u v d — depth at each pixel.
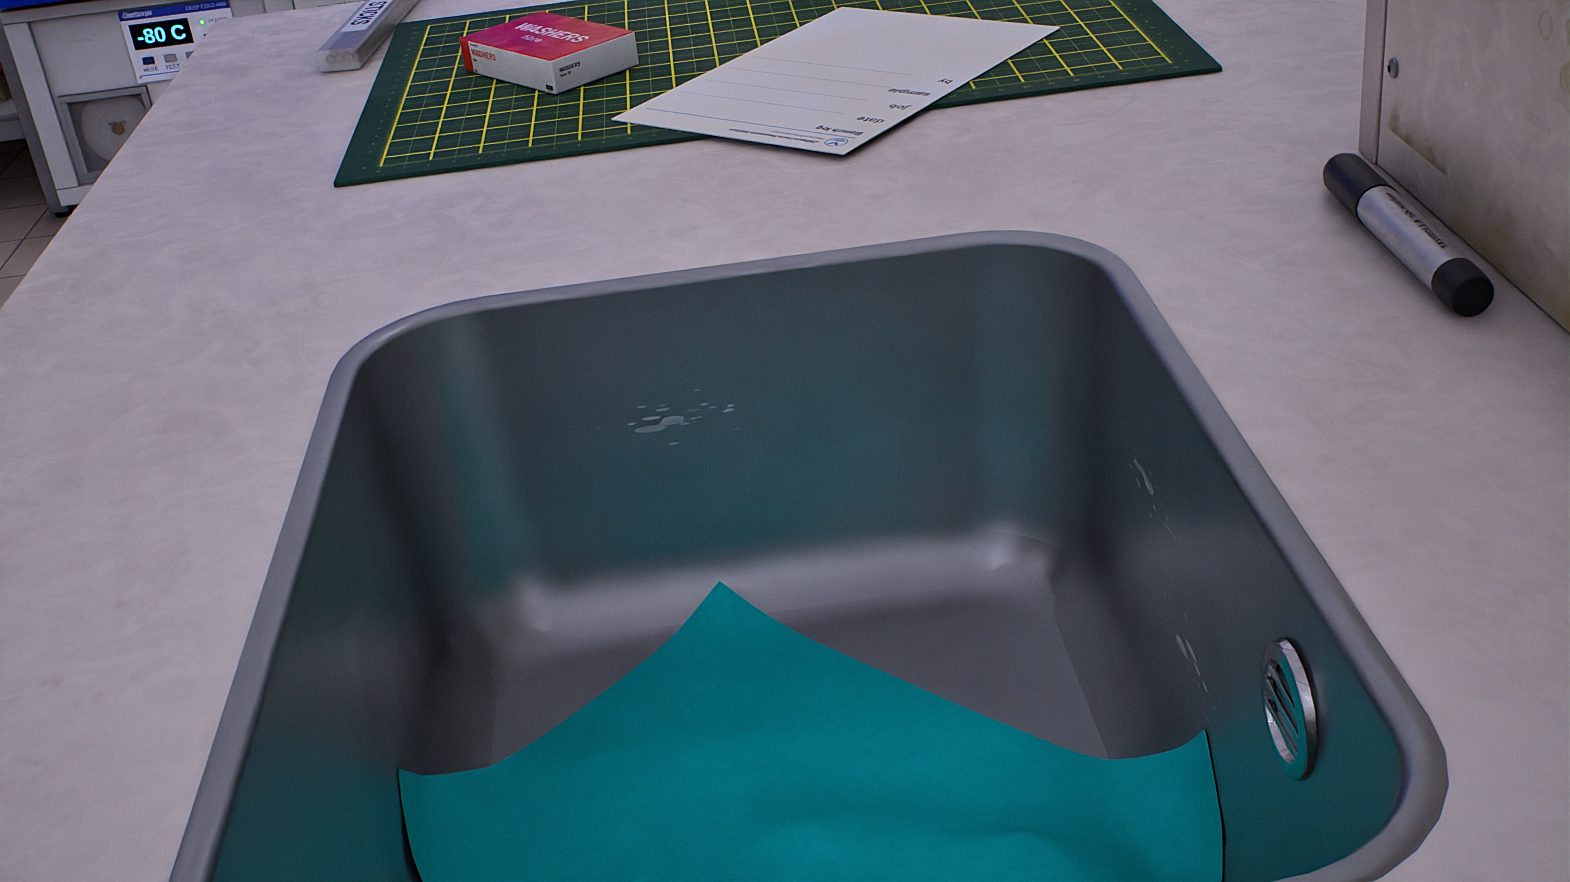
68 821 0.459
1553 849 0.393
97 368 0.712
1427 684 0.447
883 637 0.753
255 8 3.267
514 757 0.705
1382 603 0.480
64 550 0.584
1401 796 0.413
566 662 0.762
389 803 0.609
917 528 0.779
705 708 0.723
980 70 0.915
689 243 0.761
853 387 0.751
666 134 0.883
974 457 0.769
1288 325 0.631
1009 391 0.753
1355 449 0.551
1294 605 0.498
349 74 1.053
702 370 0.742
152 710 0.498
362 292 0.752
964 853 0.603
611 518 0.768
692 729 0.713
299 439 0.637
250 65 1.095
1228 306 0.650
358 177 0.877
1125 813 0.632
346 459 0.641
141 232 0.849
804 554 0.779
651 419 0.750
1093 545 0.741
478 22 1.116
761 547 0.778
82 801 0.465
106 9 3.234
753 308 0.732
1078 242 0.713
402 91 1.000
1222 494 0.558
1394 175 0.734
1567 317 0.599
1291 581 0.499
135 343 0.731
